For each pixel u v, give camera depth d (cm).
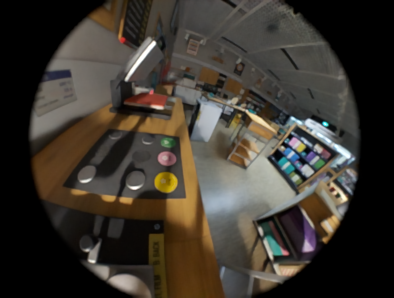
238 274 42.2
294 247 38.1
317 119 446.2
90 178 16.4
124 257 8.2
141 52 29.0
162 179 25.0
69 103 22.4
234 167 173.7
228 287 33.1
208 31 243.3
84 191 13.8
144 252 10.1
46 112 13.3
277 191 145.5
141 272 6.8
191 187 26.2
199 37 299.0
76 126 27.2
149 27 68.0
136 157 28.0
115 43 37.2
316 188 43.4
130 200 17.7
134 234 11.9
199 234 16.2
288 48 150.5
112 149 26.6
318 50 88.5
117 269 5.9
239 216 95.5
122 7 23.9
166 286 6.4
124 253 8.7
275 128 453.4
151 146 34.4
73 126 26.4
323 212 29.2
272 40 159.3
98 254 6.4
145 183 22.4
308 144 146.1
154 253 10.4
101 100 44.2
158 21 77.2
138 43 61.6
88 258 5.1
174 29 198.0
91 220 10.1
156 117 53.4
